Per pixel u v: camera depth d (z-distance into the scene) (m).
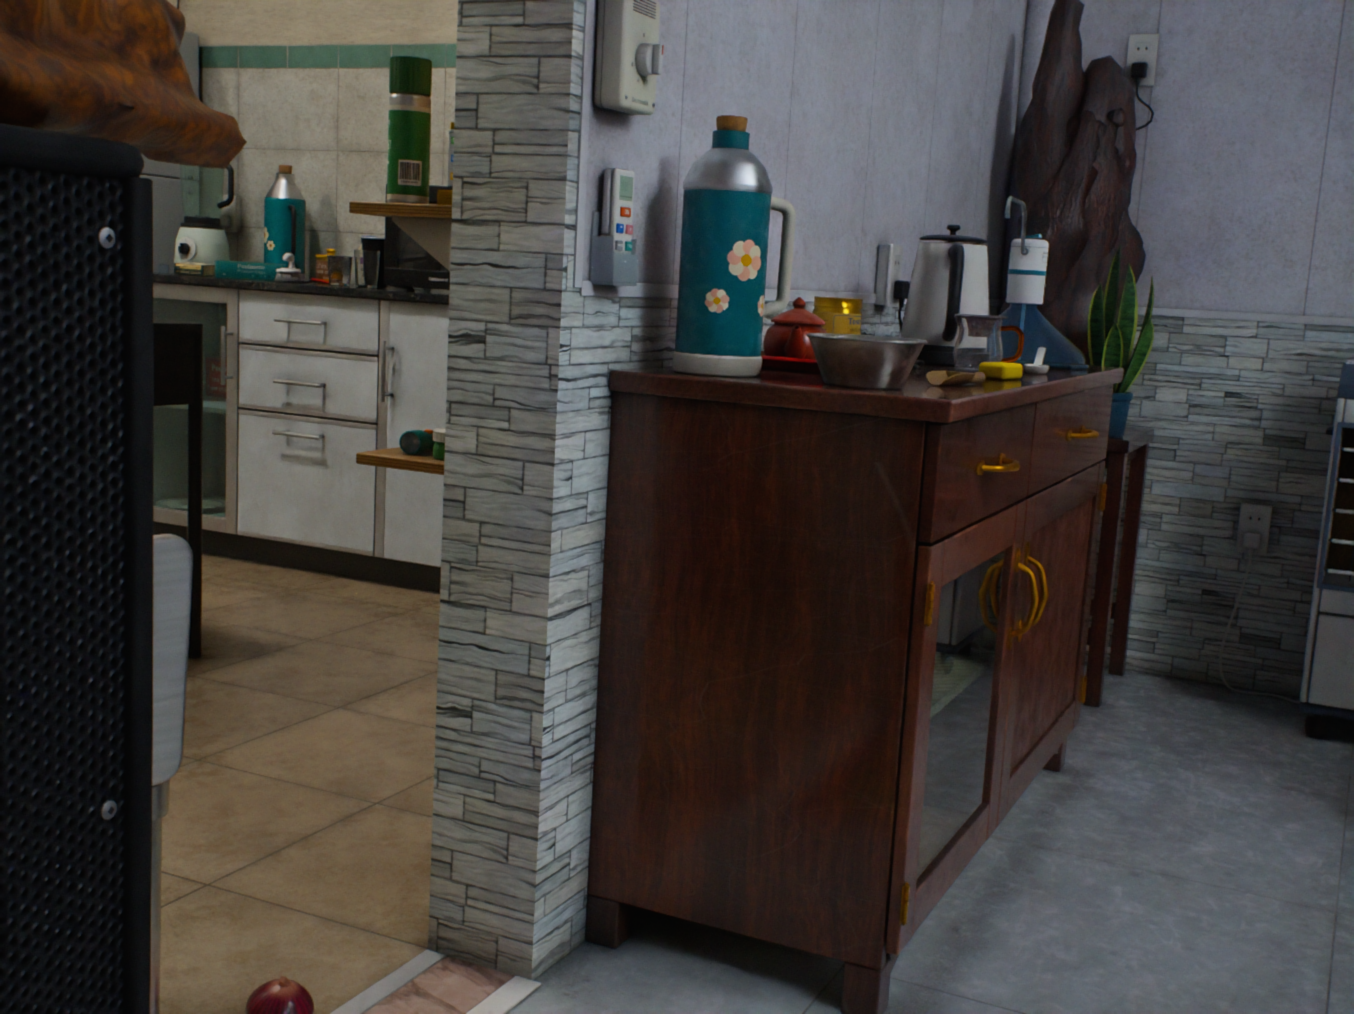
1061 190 3.440
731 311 1.908
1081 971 2.062
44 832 0.620
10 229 0.569
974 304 2.549
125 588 0.649
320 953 1.985
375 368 4.102
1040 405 2.248
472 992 1.893
